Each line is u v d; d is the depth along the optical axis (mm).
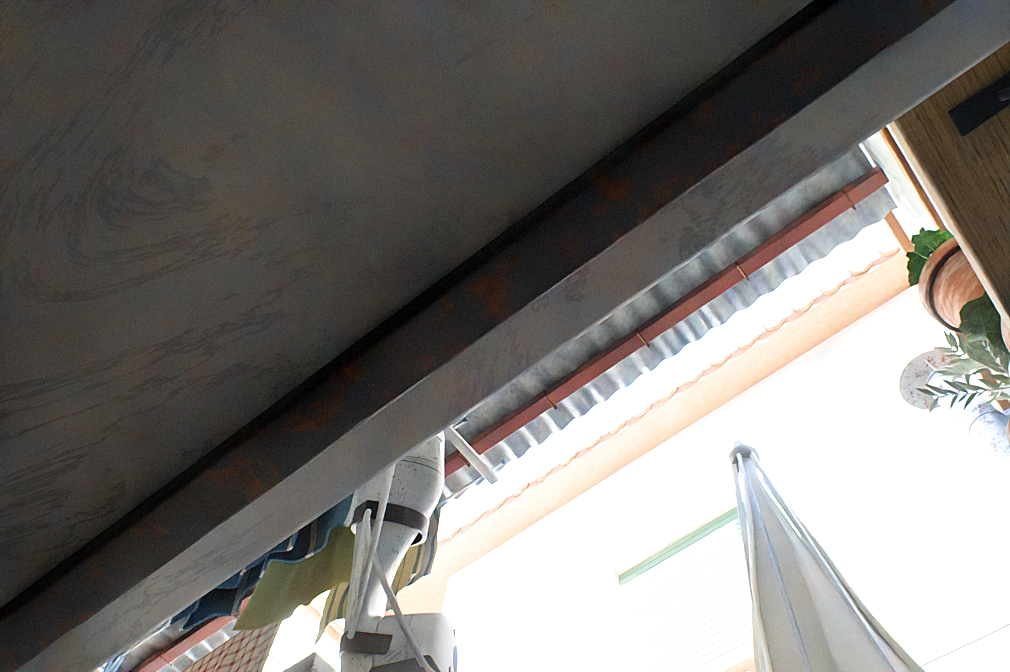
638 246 416
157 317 434
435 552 1749
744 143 366
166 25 377
